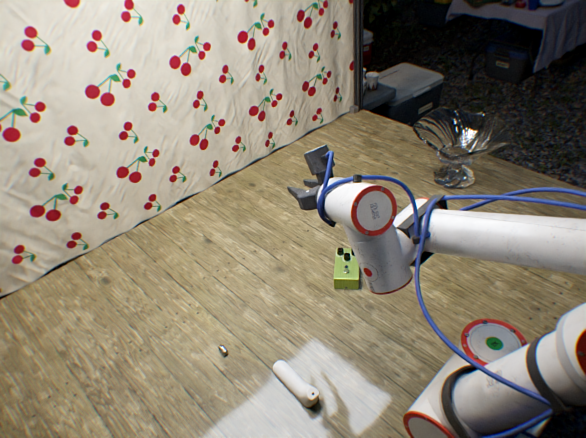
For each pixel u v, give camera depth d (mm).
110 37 1276
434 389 808
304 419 1015
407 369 1087
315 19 1738
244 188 1702
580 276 1258
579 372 519
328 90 1941
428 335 1154
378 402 1031
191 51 1457
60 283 1400
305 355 1139
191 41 1443
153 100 1441
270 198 1642
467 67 4599
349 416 1012
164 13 1346
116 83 1335
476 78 4389
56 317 1298
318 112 1966
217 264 1408
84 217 1441
